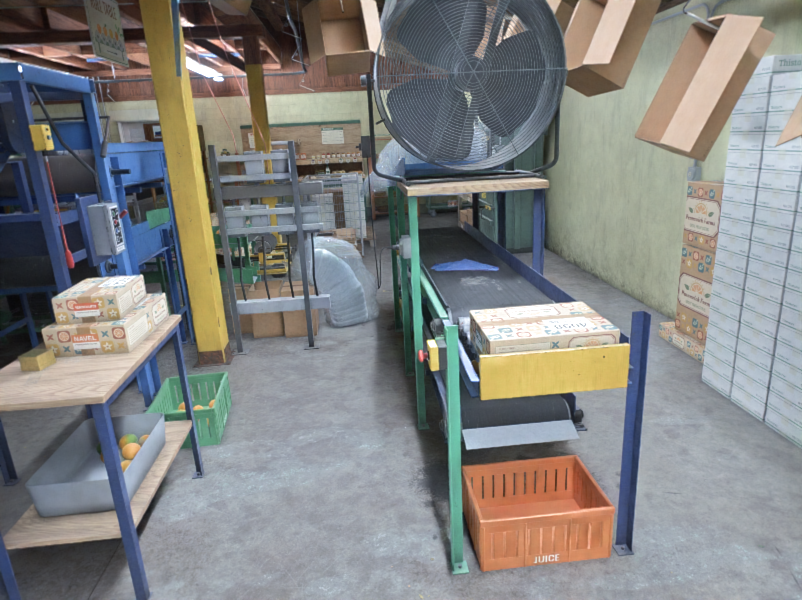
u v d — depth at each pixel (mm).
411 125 2971
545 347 1796
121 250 2888
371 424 3132
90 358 2053
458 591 1960
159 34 3475
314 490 2567
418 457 2788
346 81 10626
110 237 2801
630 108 4981
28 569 2168
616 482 2514
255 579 2061
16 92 2319
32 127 2353
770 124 2736
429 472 2659
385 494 2512
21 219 2777
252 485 2629
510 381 1785
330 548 2198
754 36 1989
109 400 1806
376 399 3428
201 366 4073
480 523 1980
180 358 2540
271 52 8987
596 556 2073
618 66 2850
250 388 3673
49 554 2243
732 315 3122
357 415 3242
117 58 4270
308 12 4538
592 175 5872
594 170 5815
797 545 2091
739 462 2614
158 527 2370
